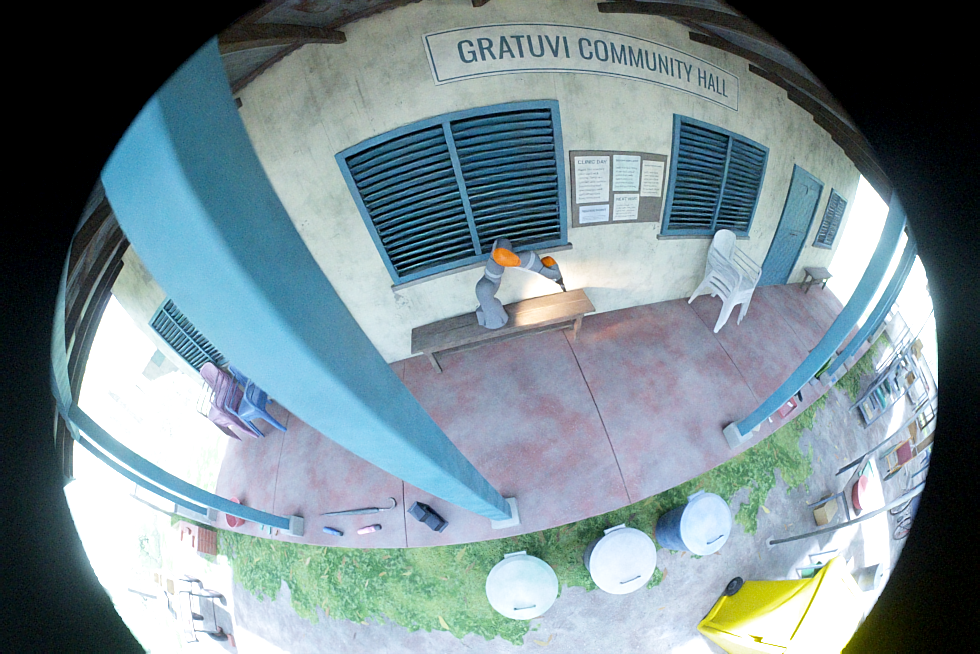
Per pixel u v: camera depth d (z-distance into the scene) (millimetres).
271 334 181
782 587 647
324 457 2314
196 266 105
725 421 1797
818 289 2367
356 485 2098
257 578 1846
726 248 1992
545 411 2229
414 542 1756
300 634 1461
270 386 233
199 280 115
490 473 2004
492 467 2030
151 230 58
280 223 172
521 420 2221
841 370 1614
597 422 2082
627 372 2292
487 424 2254
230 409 2120
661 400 2065
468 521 1808
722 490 1801
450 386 2550
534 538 2003
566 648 1353
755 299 2507
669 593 1429
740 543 1442
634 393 2159
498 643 1473
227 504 1187
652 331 2506
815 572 721
